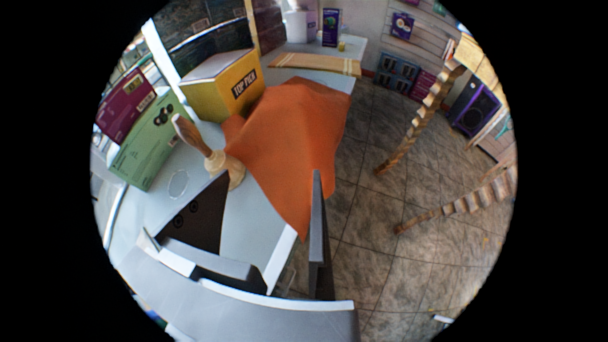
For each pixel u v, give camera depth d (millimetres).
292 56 522
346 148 949
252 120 246
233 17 308
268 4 379
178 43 208
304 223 227
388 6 633
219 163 217
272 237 213
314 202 69
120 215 210
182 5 131
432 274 515
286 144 254
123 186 241
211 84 218
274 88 265
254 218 228
